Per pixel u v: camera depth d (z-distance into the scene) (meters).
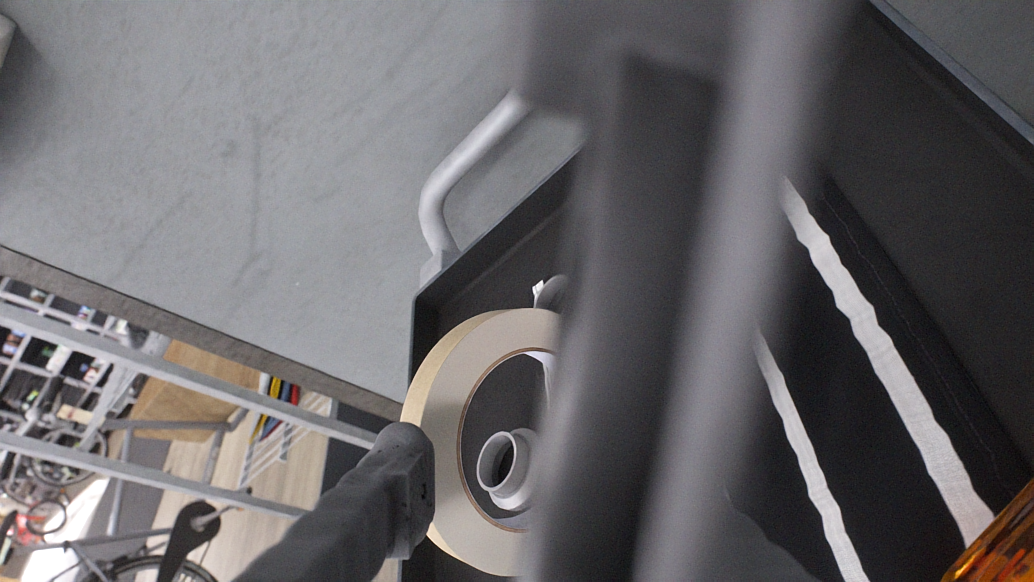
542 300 0.388
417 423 0.243
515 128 0.540
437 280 0.495
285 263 0.638
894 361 0.230
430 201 0.536
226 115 0.512
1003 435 0.196
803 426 0.246
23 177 0.542
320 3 0.452
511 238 0.467
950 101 0.259
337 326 0.716
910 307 0.235
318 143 0.537
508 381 0.407
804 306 0.268
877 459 0.220
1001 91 0.546
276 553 0.123
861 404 0.233
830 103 0.307
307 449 2.779
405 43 0.478
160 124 0.514
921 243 0.243
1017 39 0.511
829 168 0.291
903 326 0.233
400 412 0.854
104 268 0.626
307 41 0.472
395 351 0.757
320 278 0.657
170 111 0.506
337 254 0.634
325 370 0.775
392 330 0.728
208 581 2.519
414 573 0.365
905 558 0.202
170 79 0.486
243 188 0.566
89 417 2.277
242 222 0.595
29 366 6.258
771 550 0.122
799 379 0.255
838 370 0.245
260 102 0.505
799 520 0.231
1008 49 0.517
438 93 0.511
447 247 0.528
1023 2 0.488
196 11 0.450
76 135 0.516
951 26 0.499
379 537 0.160
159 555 2.449
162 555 2.440
